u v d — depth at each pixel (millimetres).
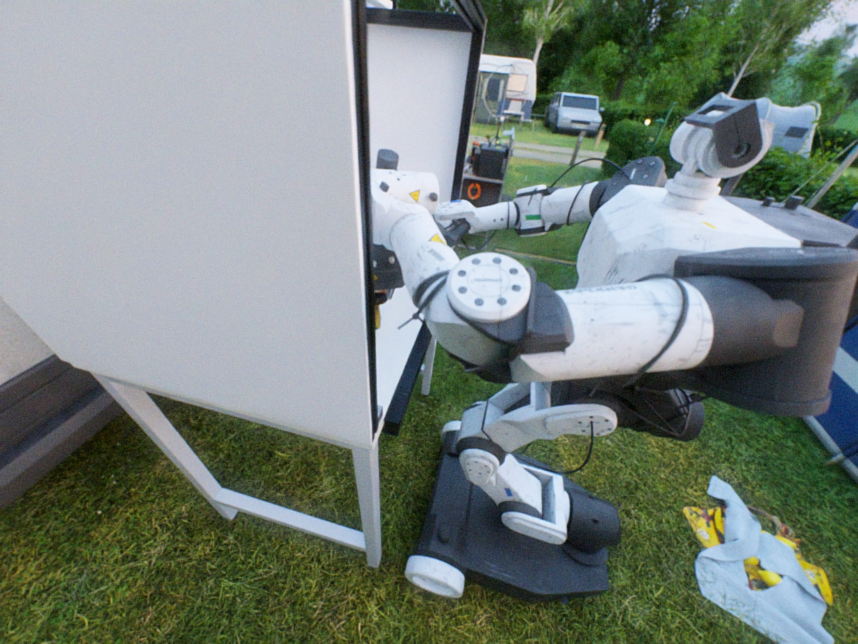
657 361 271
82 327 502
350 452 1418
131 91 248
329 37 197
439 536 997
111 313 455
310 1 188
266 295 354
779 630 1053
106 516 1154
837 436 1563
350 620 991
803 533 1307
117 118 265
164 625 948
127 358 530
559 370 276
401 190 433
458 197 1038
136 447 1349
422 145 995
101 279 410
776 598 1094
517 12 23538
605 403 624
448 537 982
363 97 234
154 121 259
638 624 1043
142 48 227
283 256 314
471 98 866
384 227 393
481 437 837
